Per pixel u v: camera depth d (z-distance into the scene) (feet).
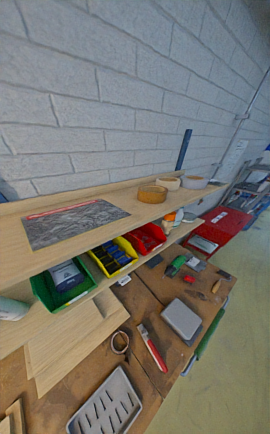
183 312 2.093
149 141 1.732
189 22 1.190
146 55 1.144
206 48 1.436
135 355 1.903
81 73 0.970
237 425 2.715
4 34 0.705
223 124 2.587
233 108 2.461
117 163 1.637
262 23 1.687
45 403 1.545
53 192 1.373
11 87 0.821
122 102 1.254
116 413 1.484
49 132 1.062
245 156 4.846
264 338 3.928
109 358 1.871
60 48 0.844
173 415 2.805
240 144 3.792
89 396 1.591
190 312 2.094
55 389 1.633
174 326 1.945
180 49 1.282
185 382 3.192
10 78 0.799
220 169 4.055
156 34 1.099
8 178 1.081
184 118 1.863
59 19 0.779
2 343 1.092
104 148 1.420
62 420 1.453
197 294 2.672
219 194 6.000
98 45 0.937
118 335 2.094
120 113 1.303
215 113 2.223
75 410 1.508
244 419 2.775
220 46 1.523
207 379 3.236
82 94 1.044
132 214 1.183
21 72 0.810
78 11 0.802
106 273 1.511
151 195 1.298
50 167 1.217
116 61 1.048
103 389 1.633
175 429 2.669
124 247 1.882
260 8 1.540
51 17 0.759
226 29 1.443
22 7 0.691
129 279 2.723
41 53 0.812
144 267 3.227
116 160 1.602
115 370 1.722
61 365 1.768
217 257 6.667
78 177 1.440
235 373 3.326
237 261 6.458
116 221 1.072
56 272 1.468
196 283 2.879
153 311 2.395
